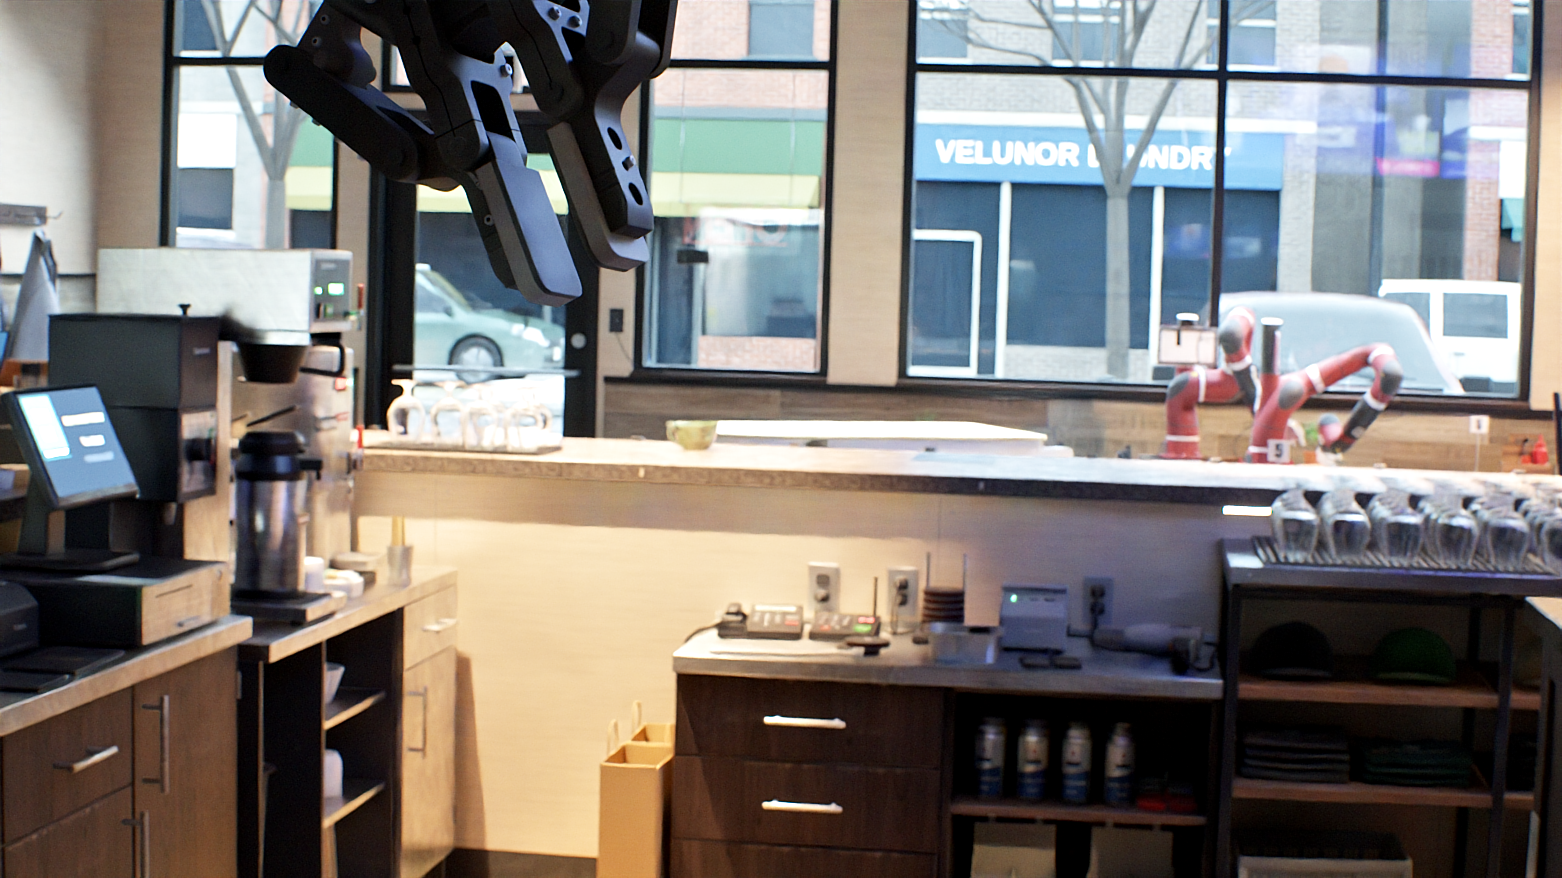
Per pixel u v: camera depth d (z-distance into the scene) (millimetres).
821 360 11053
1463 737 5589
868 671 5244
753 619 5606
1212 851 5211
